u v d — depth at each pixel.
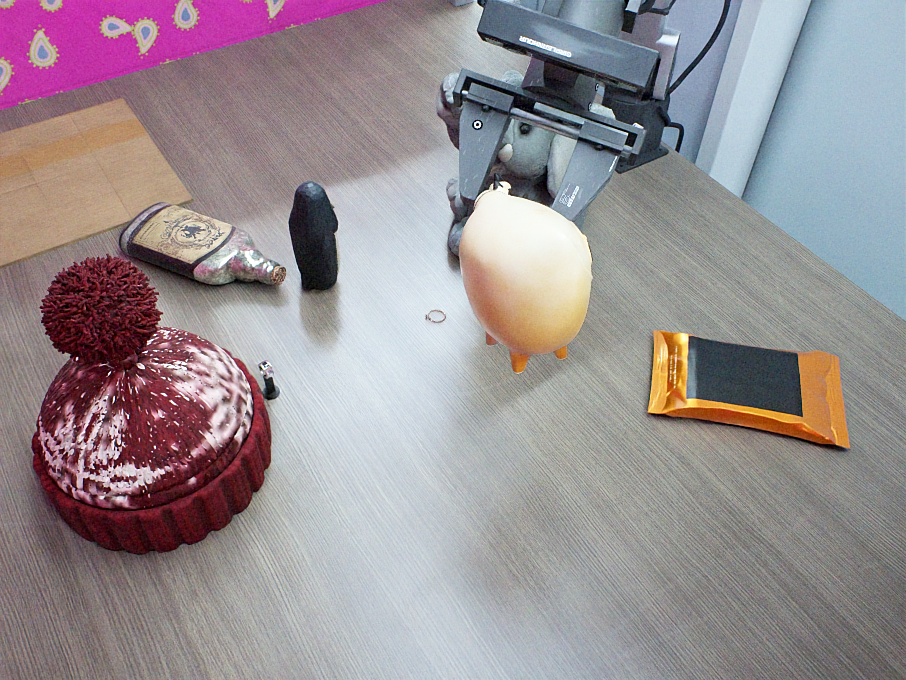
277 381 0.873
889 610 0.720
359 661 0.682
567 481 0.799
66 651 0.684
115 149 1.126
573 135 0.647
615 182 1.105
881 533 0.769
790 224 1.336
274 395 0.858
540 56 0.582
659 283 0.980
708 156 1.273
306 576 0.730
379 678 0.674
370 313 0.940
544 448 0.824
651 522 0.772
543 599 0.720
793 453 0.825
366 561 0.741
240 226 1.033
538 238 0.537
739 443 0.832
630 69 0.567
